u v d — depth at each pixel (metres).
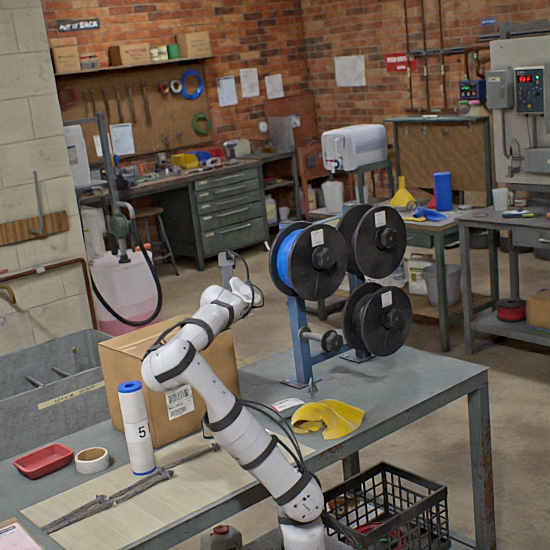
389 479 3.824
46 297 4.270
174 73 8.147
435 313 5.300
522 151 5.011
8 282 4.133
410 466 3.917
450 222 5.090
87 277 4.348
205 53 8.099
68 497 2.213
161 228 7.698
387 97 8.439
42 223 4.020
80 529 2.052
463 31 7.554
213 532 2.890
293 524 1.875
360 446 2.407
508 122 5.032
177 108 8.223
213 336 1.860
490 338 5.269
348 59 8.703
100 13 7.609
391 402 2.562
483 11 7.344
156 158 8.185
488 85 4.972
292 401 2.560
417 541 2.995
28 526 2.097
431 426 4.287
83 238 4.590
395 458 4.007
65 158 4.228
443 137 5.492
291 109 9.045
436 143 5.549
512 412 4.337
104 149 5.309
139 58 7.668
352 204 2.788
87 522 2.080
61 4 7.369
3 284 3.890
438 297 5.172
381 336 2.791
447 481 3.751
